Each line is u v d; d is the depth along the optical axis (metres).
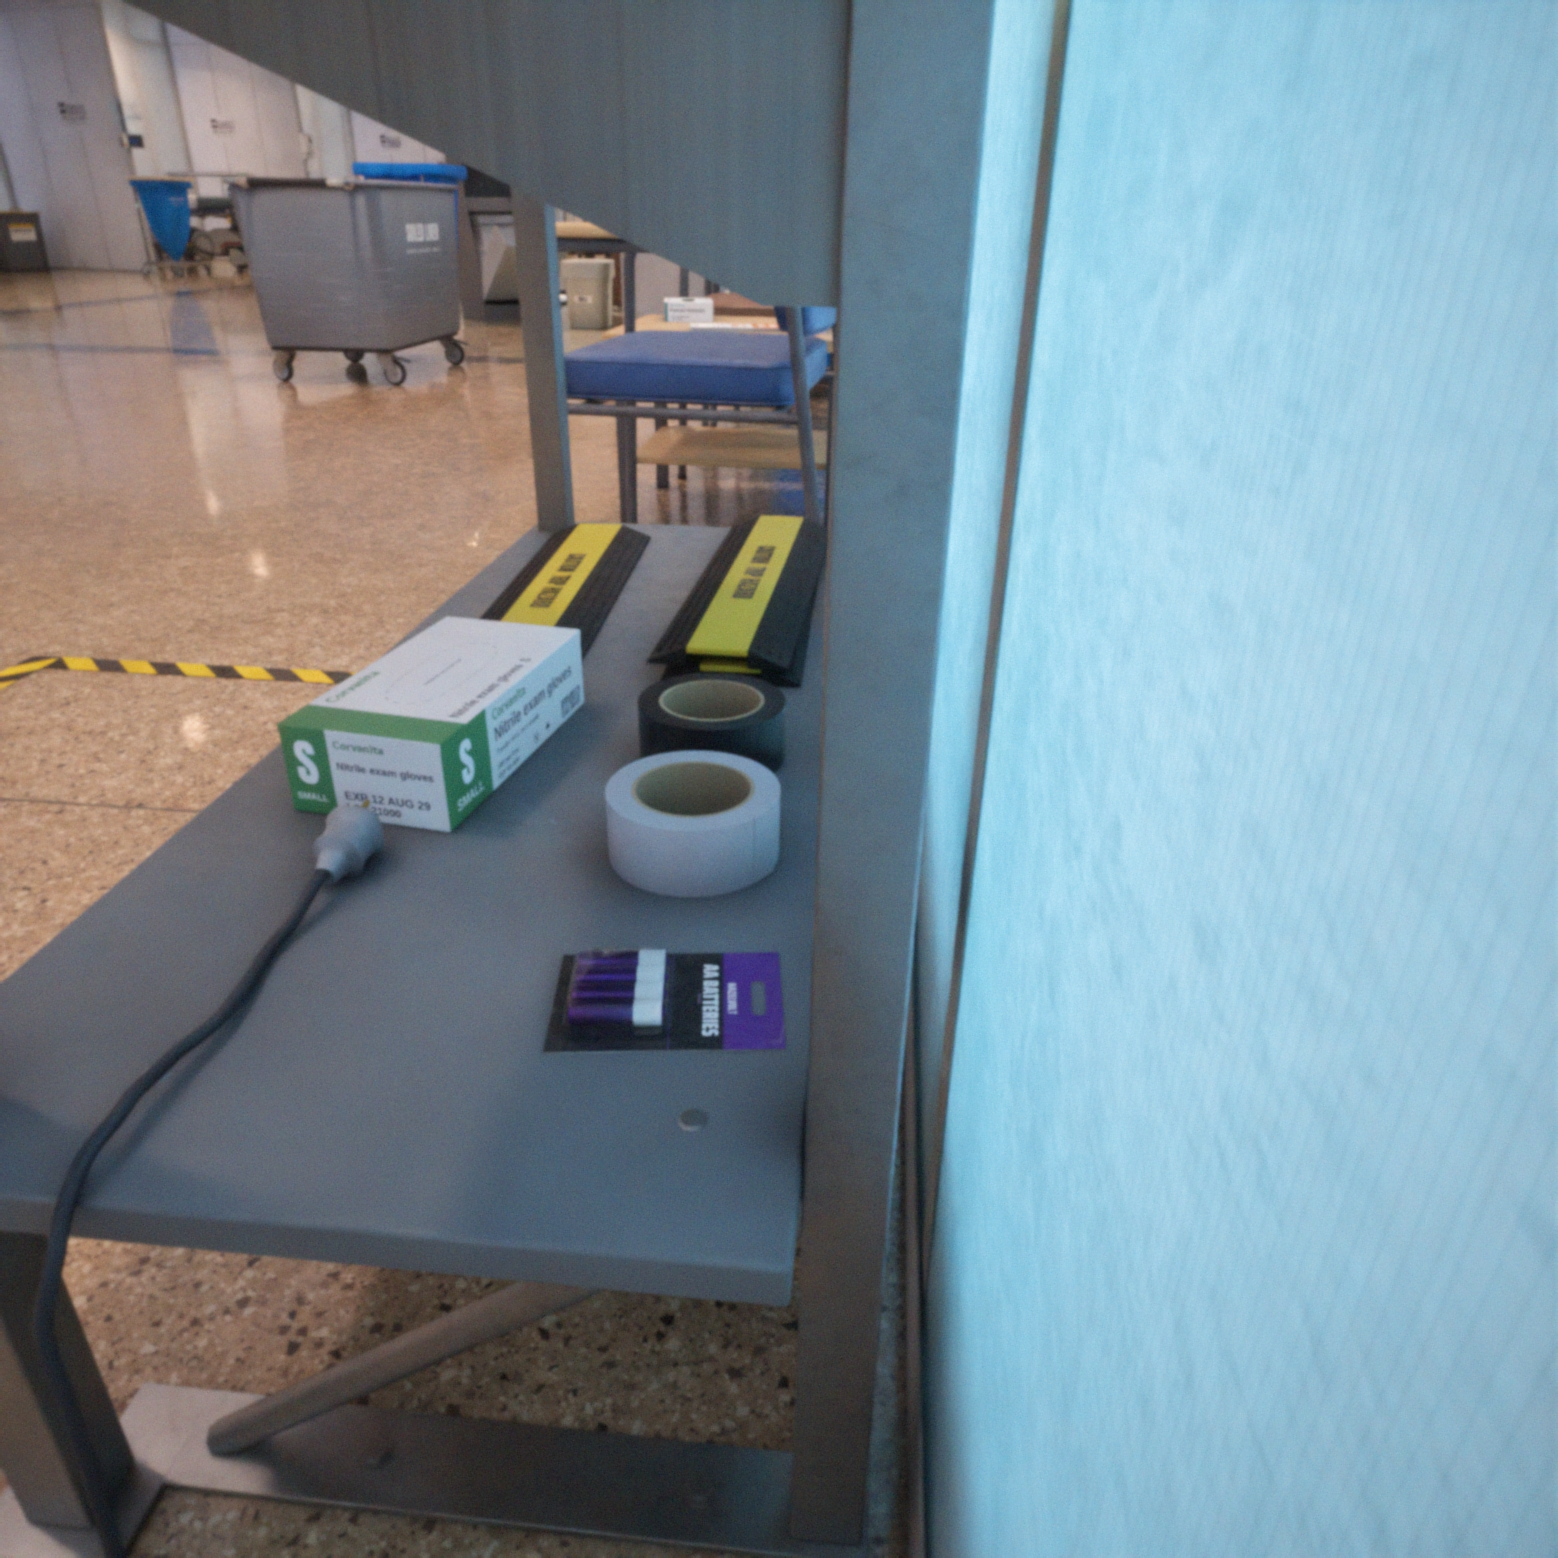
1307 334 0.159
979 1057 0.501
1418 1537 0.110
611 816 0.718
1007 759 0.462
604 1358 0.753
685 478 3.203
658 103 0.345
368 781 0.775
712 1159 0.514
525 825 0.789
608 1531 0.649
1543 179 0.103
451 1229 0.477
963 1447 0.478
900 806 0.425
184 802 1.439
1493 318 0.110
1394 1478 0.115
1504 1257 0.098
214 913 0.686
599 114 0.348
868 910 0.448
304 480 3.118
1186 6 0.240
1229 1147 0.171
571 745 0.907
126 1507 0.656
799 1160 0.515
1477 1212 0.103
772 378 1.896
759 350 2.016
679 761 0.775
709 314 2.762
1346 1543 0.125
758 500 2.985
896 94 0.322
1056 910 0.333
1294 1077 0.148
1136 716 0.248
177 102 13.701
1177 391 0.229
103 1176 0.500
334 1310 0.782
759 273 0.364
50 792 1.458
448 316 5.223
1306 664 0.152
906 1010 0.469
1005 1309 0.388
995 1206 0.426
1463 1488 0.102
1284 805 0.157
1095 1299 0.255
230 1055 0.572
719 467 3.360
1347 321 0.145
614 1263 0.469
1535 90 0.105
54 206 11.958
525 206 1.328
